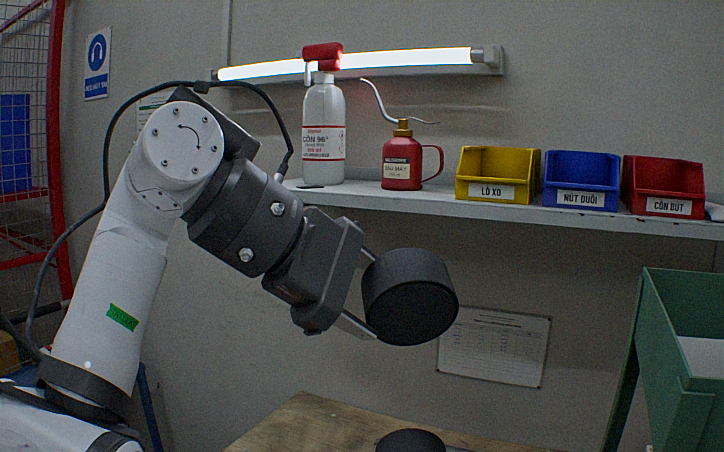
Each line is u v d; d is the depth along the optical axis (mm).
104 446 233
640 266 704
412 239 882
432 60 731
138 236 365
